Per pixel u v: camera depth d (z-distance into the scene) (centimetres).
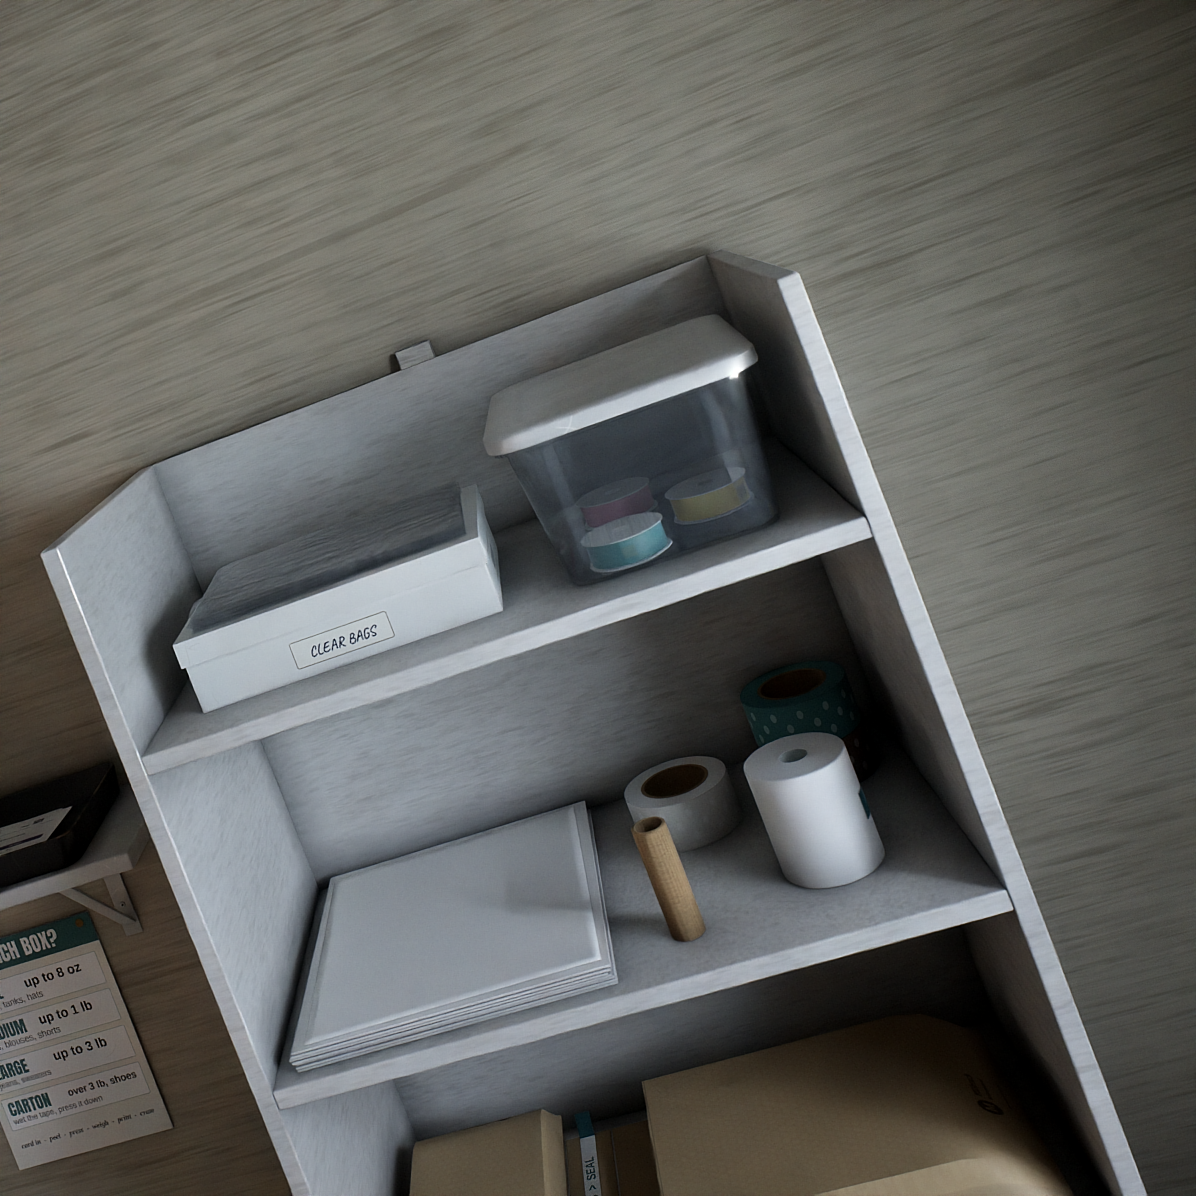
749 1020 160.3
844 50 150.6
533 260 158.5
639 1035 162.7
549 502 158.7
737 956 123.1
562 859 148.0
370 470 162.0
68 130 166.5
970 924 146.9
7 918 177.6
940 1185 125.5
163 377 167.3
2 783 176.0
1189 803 151.8
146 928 174.4
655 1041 162.5
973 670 154.3
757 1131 138.7
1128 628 151.2
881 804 137.8
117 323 167.7
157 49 163.7
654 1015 162.2
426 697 163.4
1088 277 148.5
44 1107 178.8
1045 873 155.1
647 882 140.7
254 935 141.4
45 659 173.4
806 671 149.9
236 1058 174.0
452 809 164.1
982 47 148.2
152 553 154.6
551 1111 165.5
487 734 162.5
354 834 166.5
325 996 139.8
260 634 133.9
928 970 156.3
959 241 150.4
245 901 142.5
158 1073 176.0
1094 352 149.1
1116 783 152.9
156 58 163.8
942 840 127.9
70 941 176.0
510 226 158.5
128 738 129.9
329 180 161.6
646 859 128.5
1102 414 149.6
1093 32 146.2
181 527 166.6
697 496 131.3
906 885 123.5
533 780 162.1
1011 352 150.6
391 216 160.8
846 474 118.1
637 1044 162.9
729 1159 136.5
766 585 155.4
